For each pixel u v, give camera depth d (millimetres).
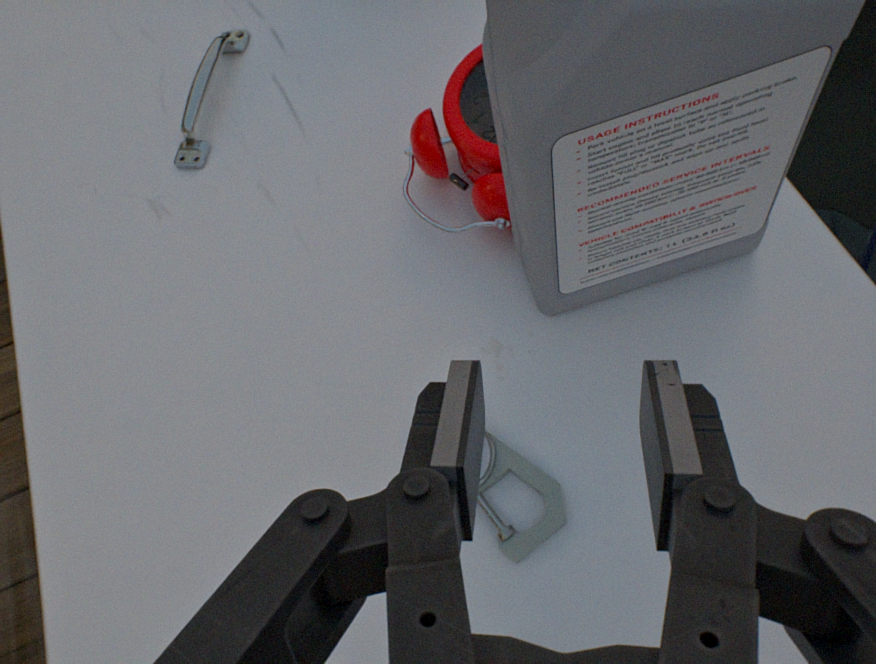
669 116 299
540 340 437
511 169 340
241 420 458
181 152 559
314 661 129
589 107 280
